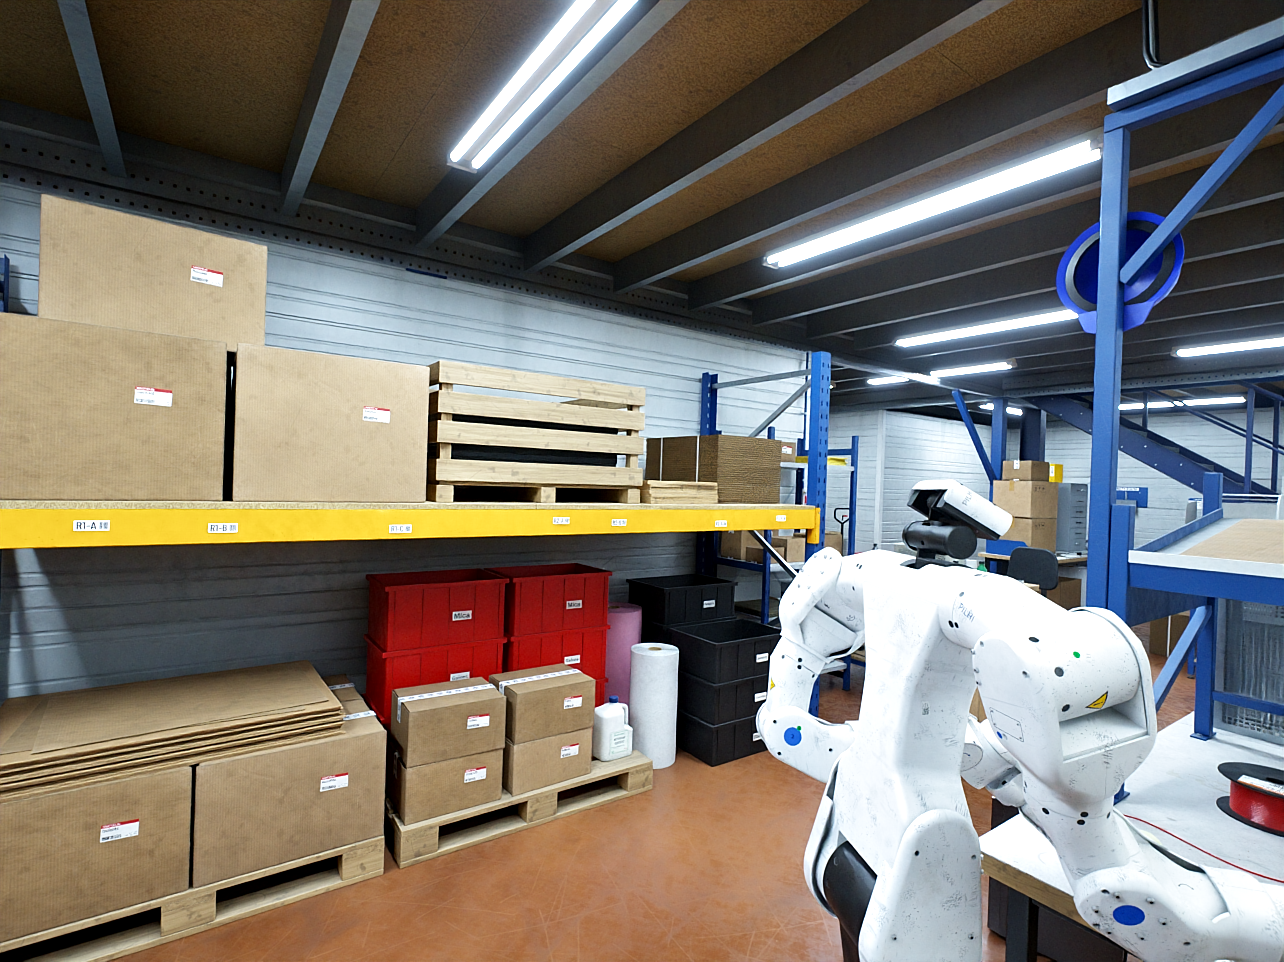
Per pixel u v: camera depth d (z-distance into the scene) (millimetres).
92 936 2007
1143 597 1465
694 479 3623
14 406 1749
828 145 2668
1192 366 5965
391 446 2321
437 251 3556
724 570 4760
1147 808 1343
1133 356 5590
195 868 2033
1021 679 658
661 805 2935
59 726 2019
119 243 2013
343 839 2289
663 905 2244
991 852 1160
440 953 1985
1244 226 3097
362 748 2318
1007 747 712
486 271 3718
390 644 2760
